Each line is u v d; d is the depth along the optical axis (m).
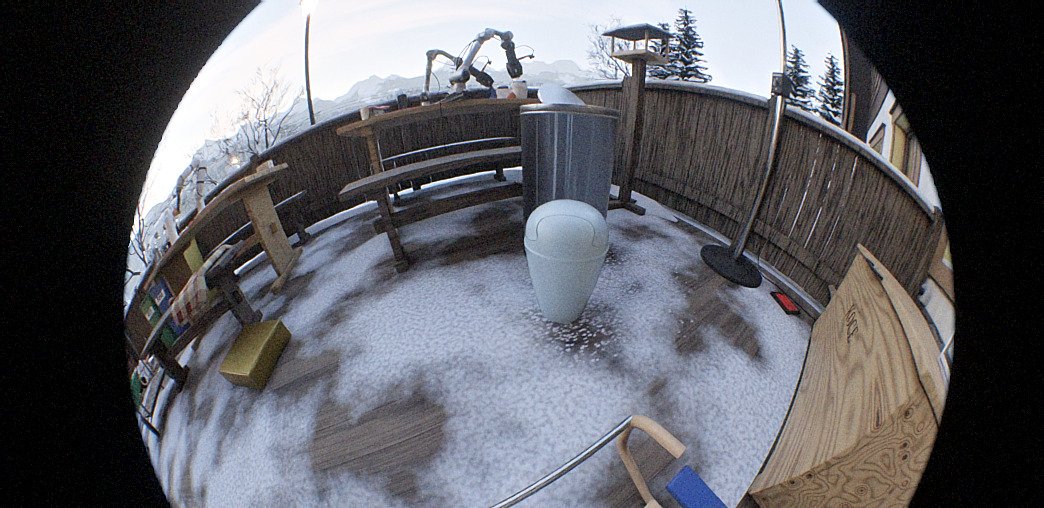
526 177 0.840
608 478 0.445
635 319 0.804
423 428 0.524
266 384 0.532
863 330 0.233
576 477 0.451
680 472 0.261
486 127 2.101
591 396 0.599
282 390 0.532
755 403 0.531
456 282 0.962
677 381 0.619
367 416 0.528
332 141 1.362
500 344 0.727
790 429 0.375
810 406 0.345
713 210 1.292
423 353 0.695
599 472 0.456
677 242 1.276
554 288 0.659
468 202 1.098
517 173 2.539
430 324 0.786
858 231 0.451
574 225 0.545
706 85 0.836
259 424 0.414
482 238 1.257
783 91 0.389
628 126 1.277
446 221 1.472
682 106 1.090
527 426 0.542
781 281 1.040
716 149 1.067
